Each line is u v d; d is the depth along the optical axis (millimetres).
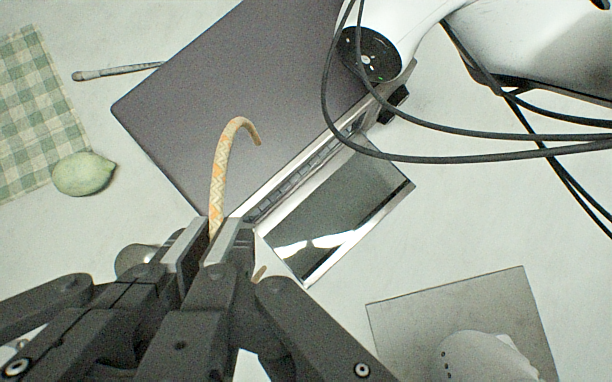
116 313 70
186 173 401
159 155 403
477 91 628
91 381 60
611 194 606
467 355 502
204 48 423
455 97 625
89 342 62
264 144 407
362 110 416
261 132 409
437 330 560
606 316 576
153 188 592
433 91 626
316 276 526
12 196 579
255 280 225
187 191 398
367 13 258
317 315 77
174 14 637
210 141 407
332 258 530
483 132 157
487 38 259
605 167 612
